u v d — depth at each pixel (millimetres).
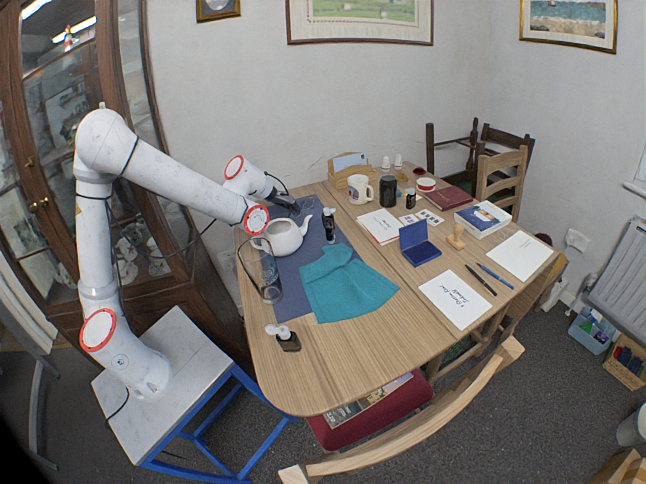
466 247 748
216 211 492
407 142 1362
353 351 469
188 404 338
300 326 520
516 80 1280
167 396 337
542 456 537
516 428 699
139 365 307
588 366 855
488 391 894
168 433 265
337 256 697
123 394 289
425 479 569
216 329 837
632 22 567
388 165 1227
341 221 886
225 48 751
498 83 1401
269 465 594
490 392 887
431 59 1202
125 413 249
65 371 520
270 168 1054
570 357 940
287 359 444
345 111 1113
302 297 591
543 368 932
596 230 1042
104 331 262
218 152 909
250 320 522
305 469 183
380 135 1260
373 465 639
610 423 526
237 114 887
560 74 1023
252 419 774
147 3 505
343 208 962
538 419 705
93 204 312
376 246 768
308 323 528
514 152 1116
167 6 556
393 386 604
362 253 741
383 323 531
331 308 564
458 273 656
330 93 1041
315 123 1069
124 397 284
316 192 1074
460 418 800
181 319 537
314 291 607
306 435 747
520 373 941
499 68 1355
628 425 417
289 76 924
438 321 528
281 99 951
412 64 1165
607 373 773
